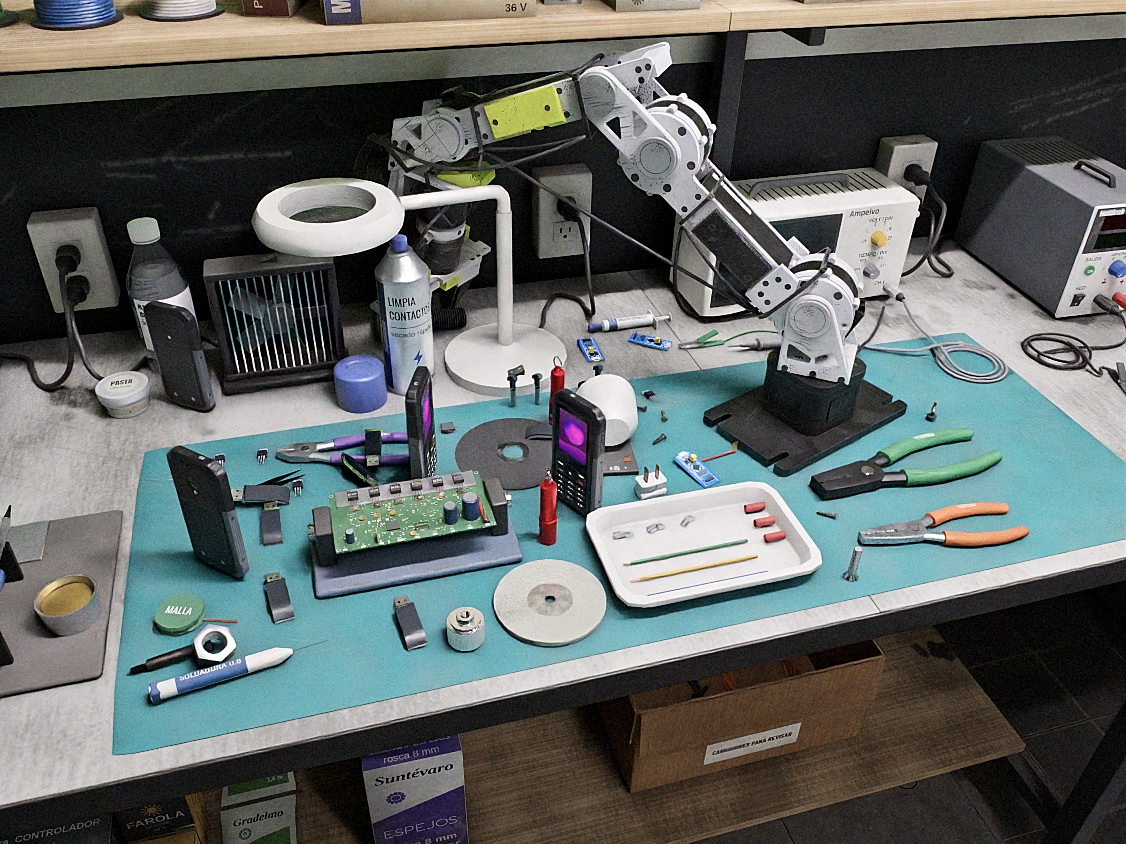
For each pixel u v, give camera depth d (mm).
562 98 942
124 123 1085
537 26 903
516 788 1457
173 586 848
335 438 1012
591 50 1188
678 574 869
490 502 875
